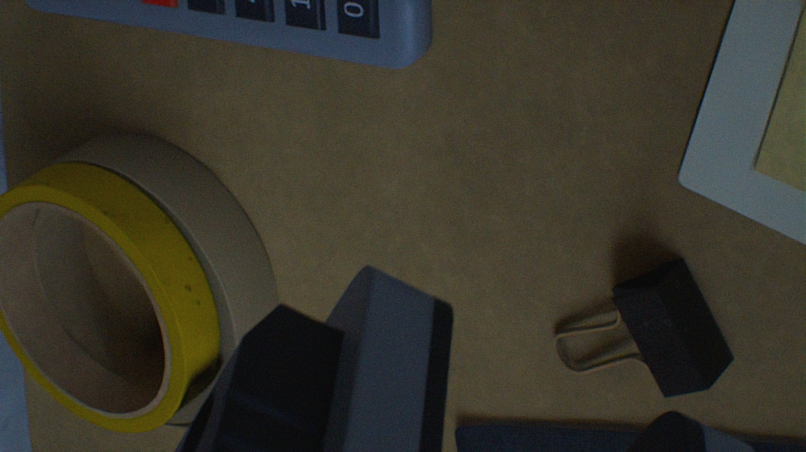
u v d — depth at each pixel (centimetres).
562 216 39.7
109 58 46.5
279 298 47.1
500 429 44.1
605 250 39.4
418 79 40.3
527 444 43.8
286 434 9.1
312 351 9.8
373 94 41.4
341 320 10.4
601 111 37.6
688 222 37.6
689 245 37.9
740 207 36.4
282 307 10.0
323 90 42.3
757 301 37.5
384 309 9.9
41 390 56.9
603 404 41.8
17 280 48.8
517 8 37.6
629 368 40.7
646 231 38.5
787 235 36.0
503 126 39.4
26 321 49.0
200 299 44.4
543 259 40.7
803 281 36.5
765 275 37.1
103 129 48.1
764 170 35.5
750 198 36.2
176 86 45.4
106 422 47.9
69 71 47.8
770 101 34.7
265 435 9.0
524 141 39.3
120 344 51.1
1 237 46.9
